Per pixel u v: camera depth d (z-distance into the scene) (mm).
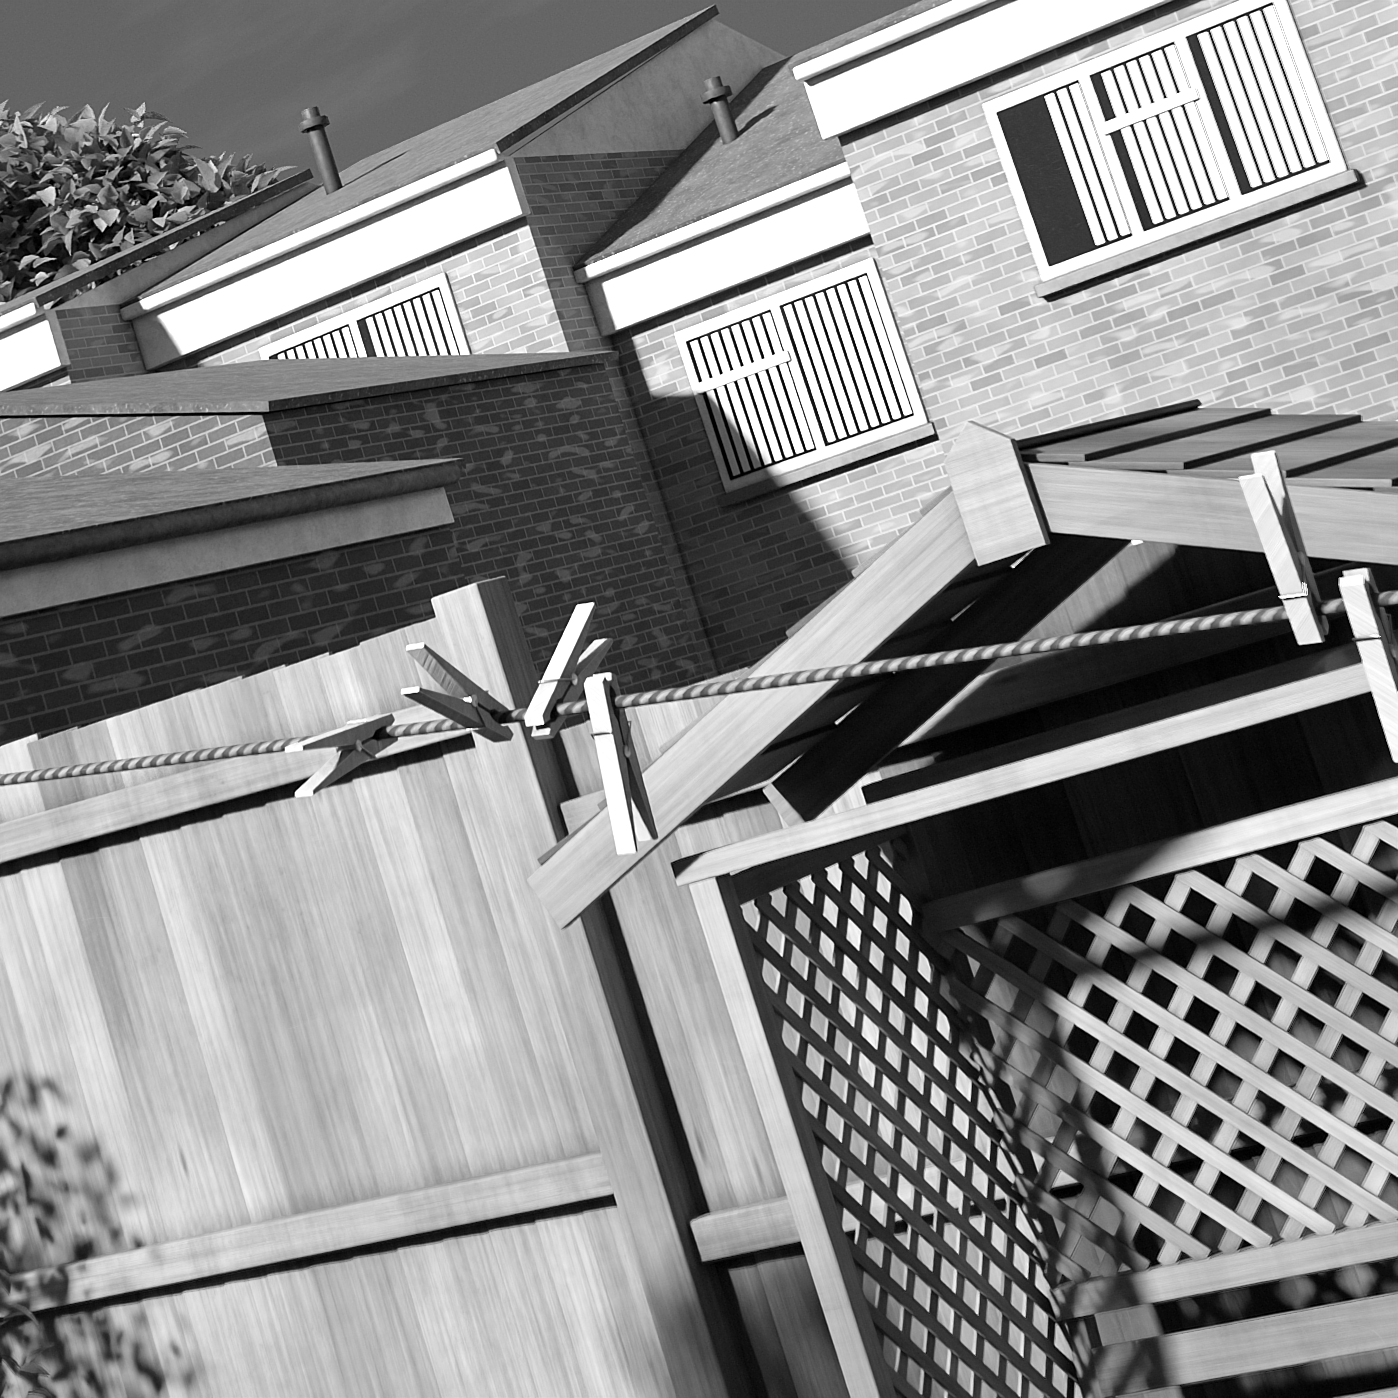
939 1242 4976
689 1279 5702
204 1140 6339
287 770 6157
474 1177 5996
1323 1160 4921
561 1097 5919
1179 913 5022
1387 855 5133
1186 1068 5310
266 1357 6276
